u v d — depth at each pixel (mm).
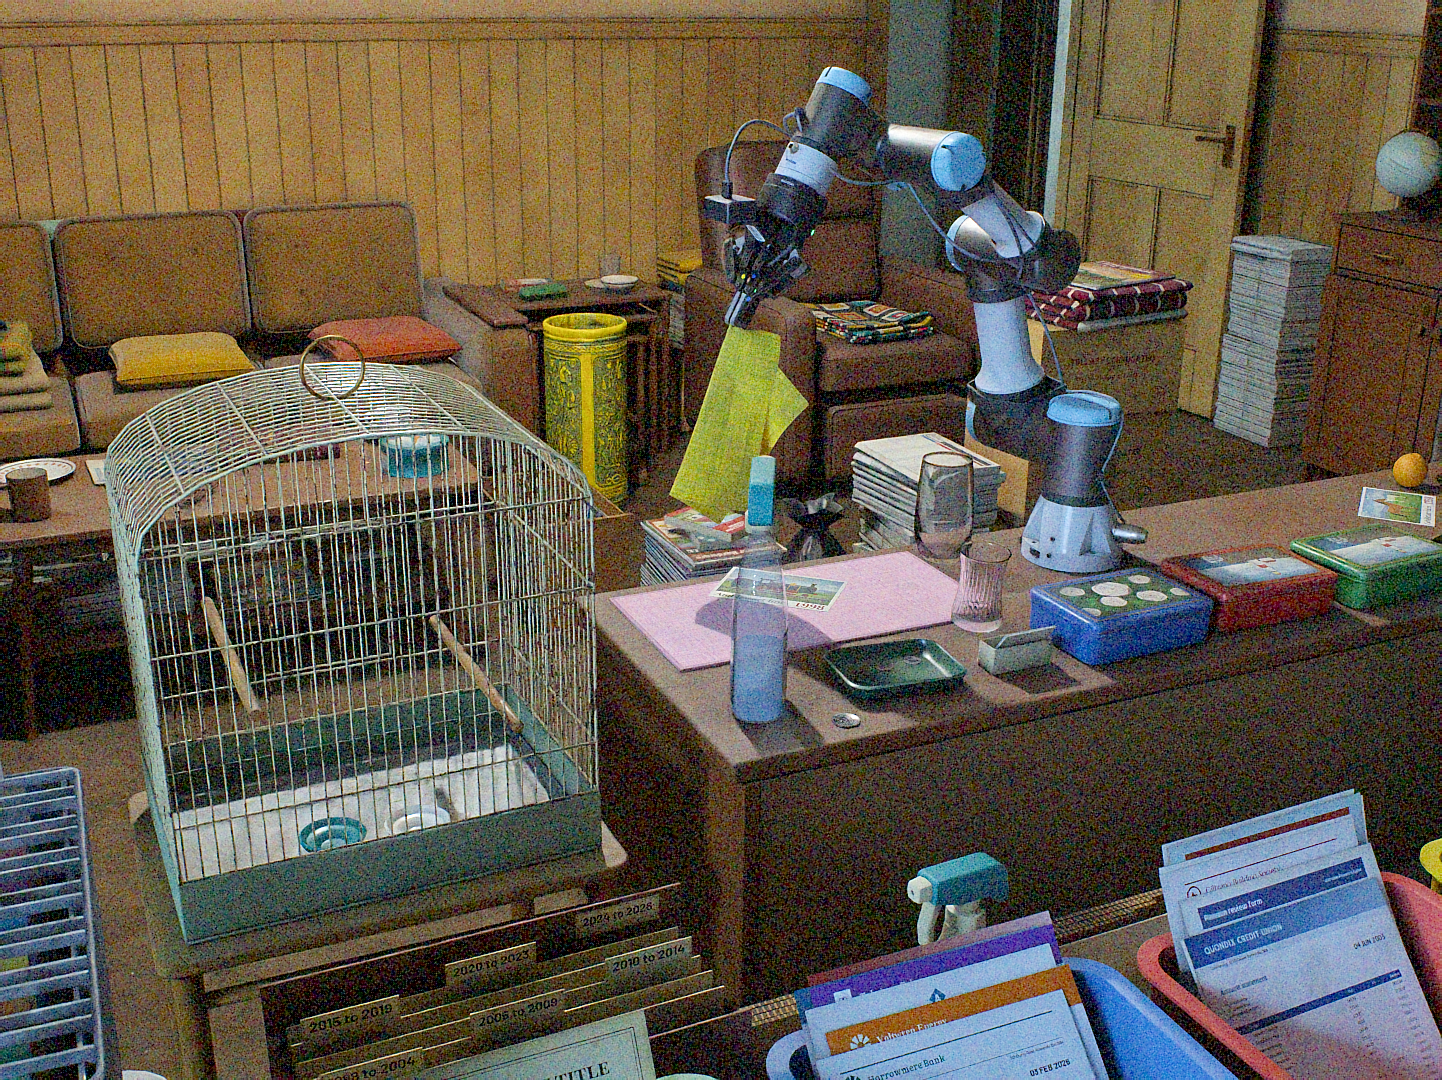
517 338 4314
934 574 1892
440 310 4713
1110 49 5702
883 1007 1102
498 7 4877
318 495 3204
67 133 4454
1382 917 1252
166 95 4536
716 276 4839
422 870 1395
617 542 3577
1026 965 1150
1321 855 1257
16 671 3414
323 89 4721
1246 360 5252
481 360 4352
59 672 3413
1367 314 4469
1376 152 4899
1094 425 1865
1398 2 4748
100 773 2979
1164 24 5422
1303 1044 1178
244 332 4629
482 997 1110
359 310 4724
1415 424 4361
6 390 3866
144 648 1257
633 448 5120
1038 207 9916
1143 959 1181
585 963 1168
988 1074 1098
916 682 1562
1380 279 4430
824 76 1704
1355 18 4911
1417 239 4288
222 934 1325
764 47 5289
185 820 1497
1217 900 1205
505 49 4918
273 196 4761
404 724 1636
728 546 3141
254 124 4668
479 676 1479
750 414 1748
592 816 1459
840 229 5075
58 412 3939
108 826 2792
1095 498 1901
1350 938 1233
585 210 5207
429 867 1397
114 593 3221
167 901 1379
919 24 6913
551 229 5179
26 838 861
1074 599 1691
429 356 4410
